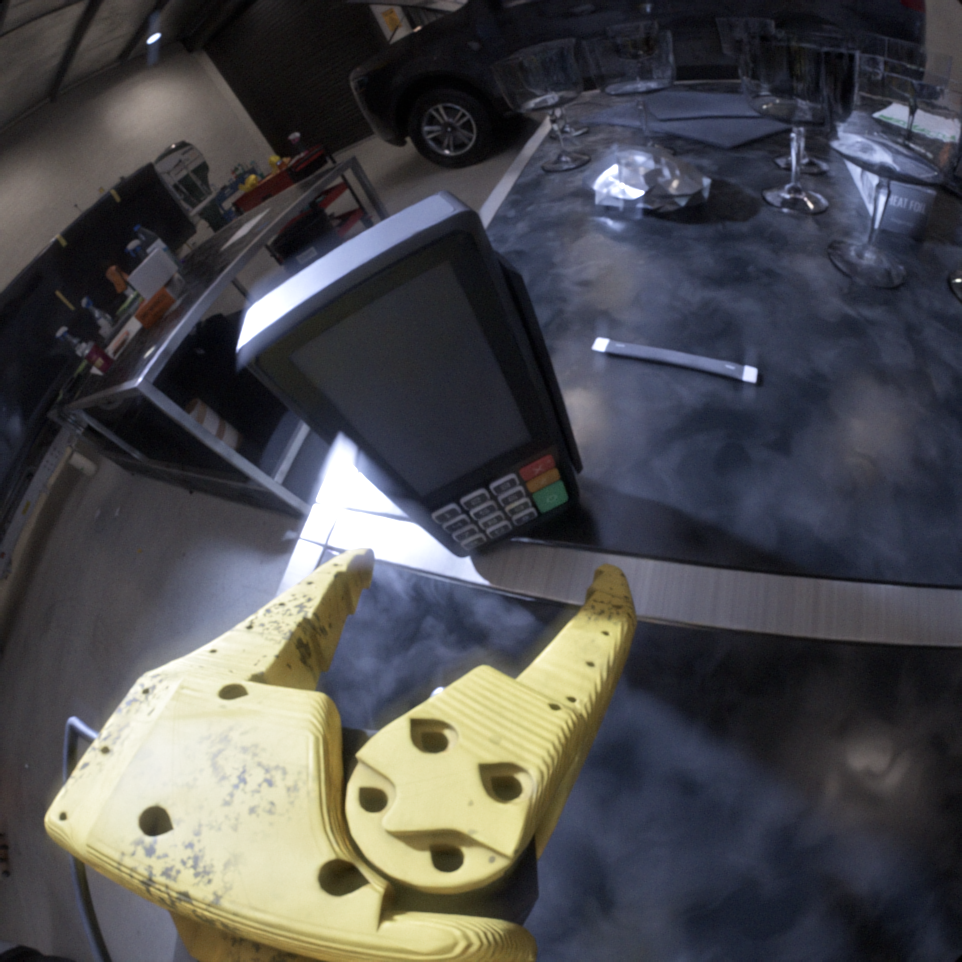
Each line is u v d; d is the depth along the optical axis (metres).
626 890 0.117
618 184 0.320
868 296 0.211
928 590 0.124
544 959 0.107
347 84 5.534
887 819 0.085
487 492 0.189
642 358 0.254
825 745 0.118
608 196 0.353
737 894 0.098
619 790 0.144
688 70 1.752
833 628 0.141
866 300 0.210
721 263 0.278
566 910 0.119
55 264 2.199
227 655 0.064
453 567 0.231
